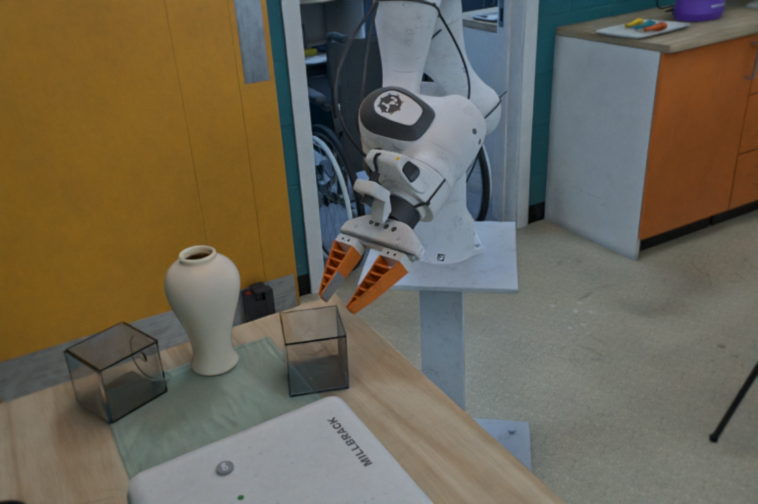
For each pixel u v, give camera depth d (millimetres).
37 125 2047
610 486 1932
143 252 2319
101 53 2065
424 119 1034
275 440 699
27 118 2030
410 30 1160
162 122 2210
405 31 1161
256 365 985
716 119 2940
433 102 1063
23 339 2229
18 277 2160
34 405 938
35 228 2136
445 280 1577
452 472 790
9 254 2126
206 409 907
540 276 2953
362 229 1023
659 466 1991
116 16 2053
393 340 2585
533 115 3198
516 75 3100
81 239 2210
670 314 2658
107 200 2208
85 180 2158
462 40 1463
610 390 2283
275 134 2406
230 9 2199
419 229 1652
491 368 2409
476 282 1562
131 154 2197
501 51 3147
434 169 1012
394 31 1164
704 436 2089
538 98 3179
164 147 2238
